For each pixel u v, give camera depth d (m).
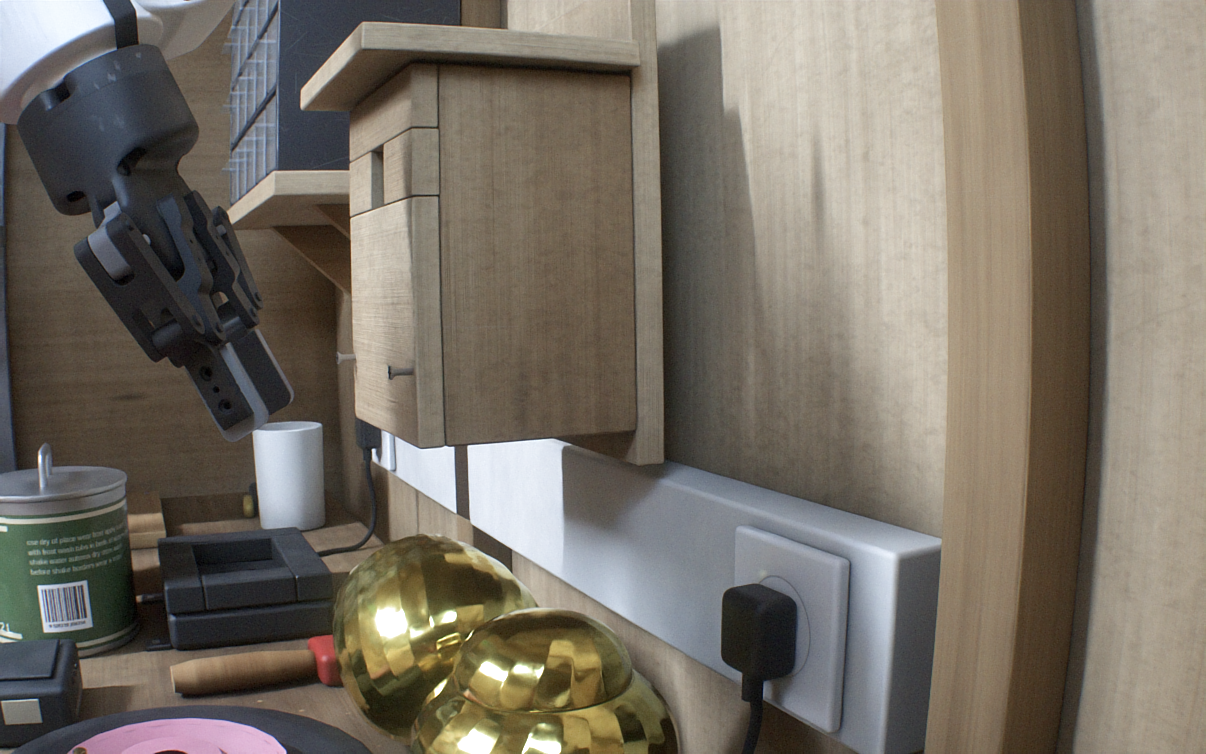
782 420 0.550
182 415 1.527
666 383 0.664
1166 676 0.324
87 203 0.418
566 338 0.557
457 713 0.473
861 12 0.462
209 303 0.415
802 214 0.521
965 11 0.352
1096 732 0.354
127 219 0.367
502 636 0.486
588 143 0.553
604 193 0.559
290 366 1.592
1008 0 0.331
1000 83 0.341
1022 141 0.335
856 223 0.482
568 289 0.555
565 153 0.548
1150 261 0.328
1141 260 0.331
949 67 0.364
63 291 1.433
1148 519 0.334
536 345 0.550
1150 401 0.332
